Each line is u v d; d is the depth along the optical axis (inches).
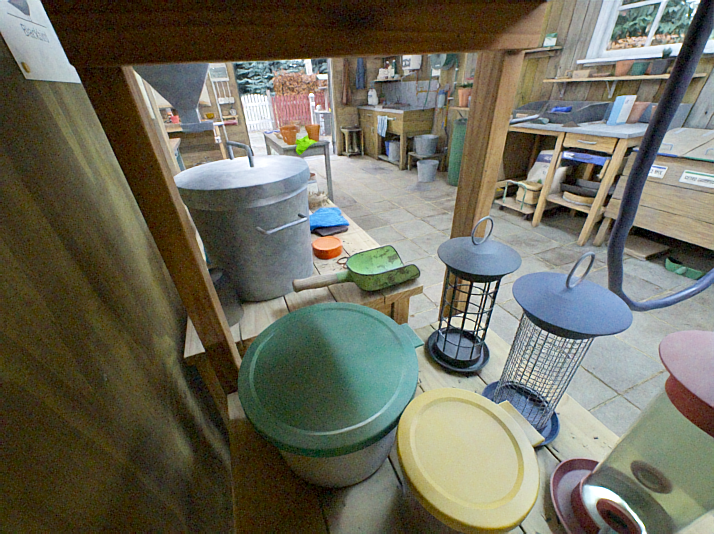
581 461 14.19
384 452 14.18
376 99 206.24
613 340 62.47
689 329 63.88
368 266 27.29
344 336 15.28
